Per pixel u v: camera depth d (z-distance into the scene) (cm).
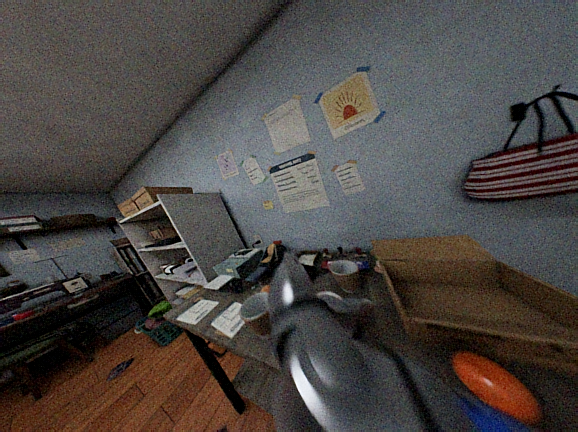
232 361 92.6
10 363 92.5
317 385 6.2
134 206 98.0
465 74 42.1
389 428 5.2
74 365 119.2
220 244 90.0
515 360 21.7
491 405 17.4
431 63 44.1
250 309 40.4
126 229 110.3
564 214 42.9
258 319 33.4
